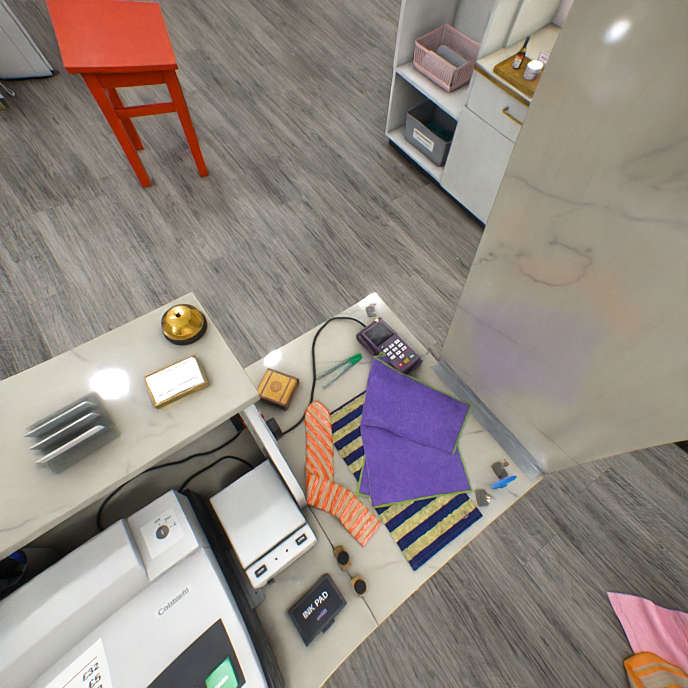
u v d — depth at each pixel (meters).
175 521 0.788
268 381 1.100
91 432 0.690
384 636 1.506
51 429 0.720
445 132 2.605
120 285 2.195
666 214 0.418
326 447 1.050
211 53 3.197
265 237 2.376
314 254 2.325
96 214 2.423
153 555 0.762
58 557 0.935
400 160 2.705
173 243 2.338
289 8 3.502
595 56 0.397
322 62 3.192
